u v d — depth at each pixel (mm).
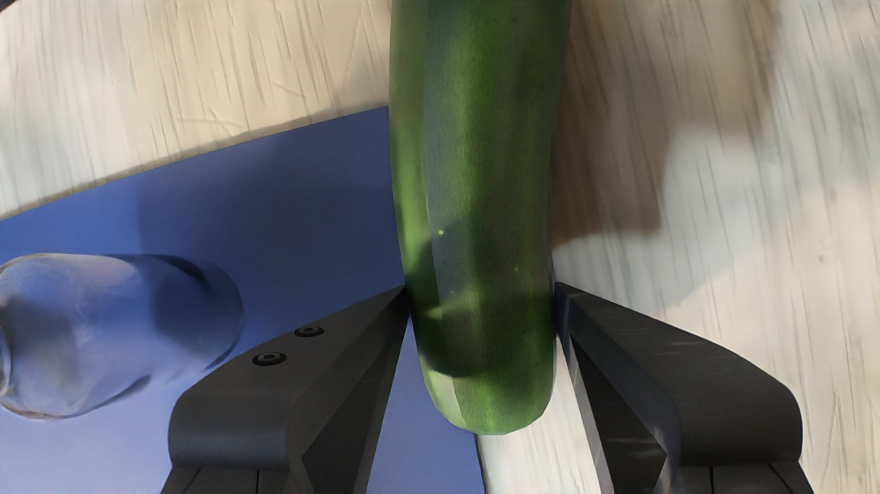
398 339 137
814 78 146
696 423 72
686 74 150
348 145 158
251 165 161
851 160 149
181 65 162
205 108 163
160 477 180
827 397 160
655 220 157
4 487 188
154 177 165
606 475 108
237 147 161
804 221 153
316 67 159
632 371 89
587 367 124
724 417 72
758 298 157
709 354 88
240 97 162
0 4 1038
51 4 162
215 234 166
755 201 153
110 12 161
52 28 163
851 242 152
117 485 182
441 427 168
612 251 159
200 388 78
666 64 150
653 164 154
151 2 159
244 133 163
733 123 151
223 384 80
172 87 163
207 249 166
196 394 77
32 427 183
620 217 157
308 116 161
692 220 156
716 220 155
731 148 152
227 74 161
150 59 162
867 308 155
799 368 159
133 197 166
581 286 161
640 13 148
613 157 155
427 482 171
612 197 157
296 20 157
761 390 74
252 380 82
